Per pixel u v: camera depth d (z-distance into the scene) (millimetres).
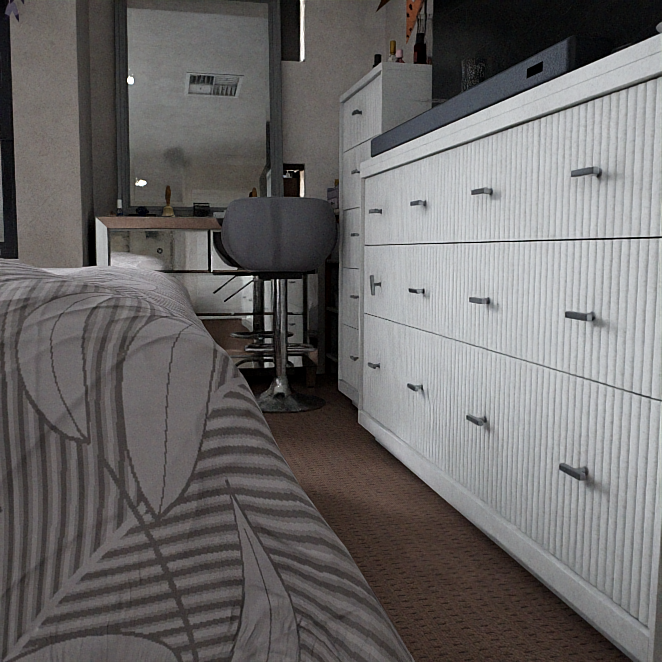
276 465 603
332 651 583
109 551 572
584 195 1217
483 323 1608
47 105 2980
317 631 593
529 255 1402
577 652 1215
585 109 1207
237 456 607
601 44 1260
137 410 589
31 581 572
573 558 1271
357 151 2872
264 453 607
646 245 1064
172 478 594
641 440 1084
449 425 1809
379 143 2320
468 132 1629
